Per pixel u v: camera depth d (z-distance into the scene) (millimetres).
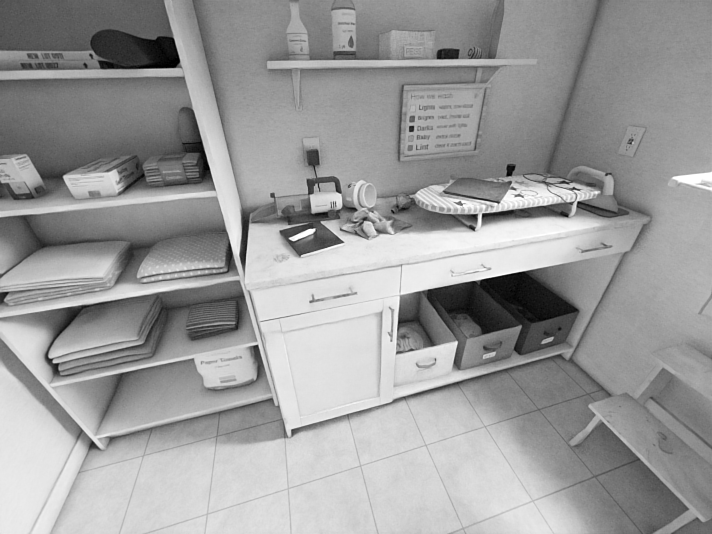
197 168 993
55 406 1236
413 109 1324
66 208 854
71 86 986
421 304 1790
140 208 1223
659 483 1214
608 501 1167
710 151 1056
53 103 995
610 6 1280
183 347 1264
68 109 1012
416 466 1282
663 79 1149
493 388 1593
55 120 1017
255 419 1470
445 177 1547
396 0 1118
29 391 1133
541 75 1412
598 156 1423
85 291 1024
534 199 1128
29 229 1144
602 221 1217
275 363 1100
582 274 1562
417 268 1053
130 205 1207
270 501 1185
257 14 1034
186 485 1236
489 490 1204
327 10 1079
